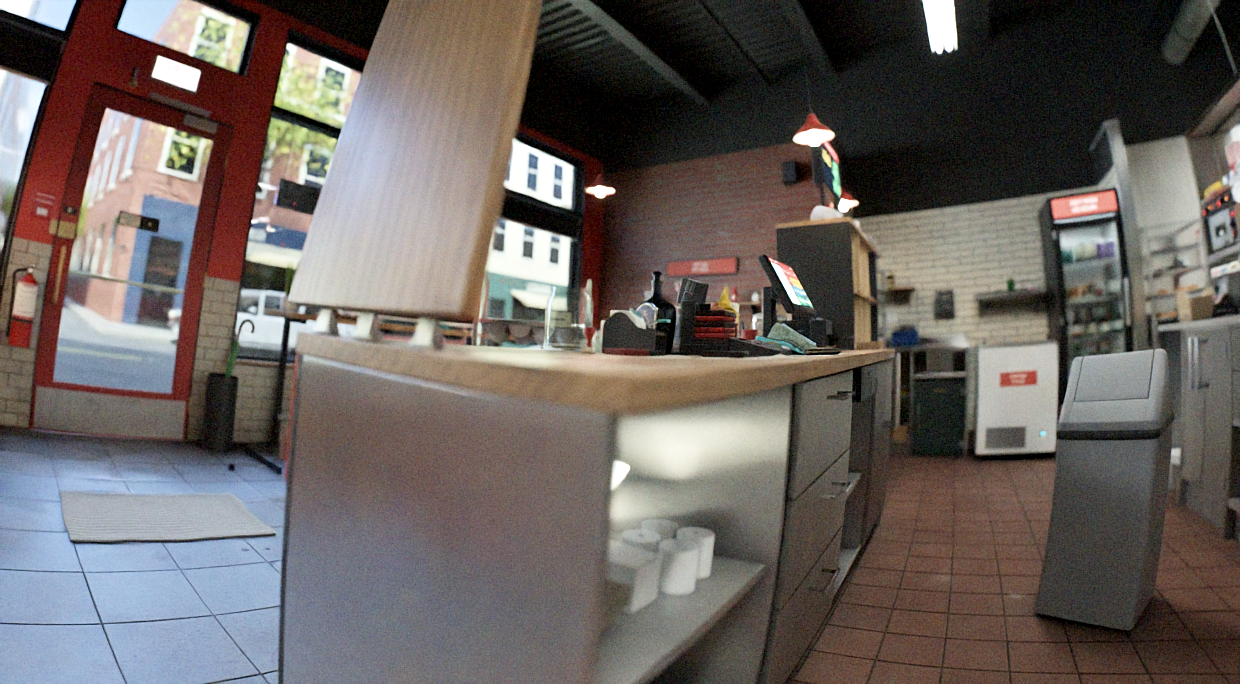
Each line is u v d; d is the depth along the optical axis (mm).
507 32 856
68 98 2904
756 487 927
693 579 779
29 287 2502
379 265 828
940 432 3356
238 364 3468
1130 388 931
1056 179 3362
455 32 972
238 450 3187
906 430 3614
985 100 3958
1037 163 3515
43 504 1610
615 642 617
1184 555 788
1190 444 1144
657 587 767
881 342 2314
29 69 2788
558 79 6575
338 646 660
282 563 811
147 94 3280
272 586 1500
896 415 1932
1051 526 1001
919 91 4448
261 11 3954
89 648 889
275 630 1230
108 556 1397
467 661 507
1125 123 2926
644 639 621
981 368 3109
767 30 4986
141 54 3272
